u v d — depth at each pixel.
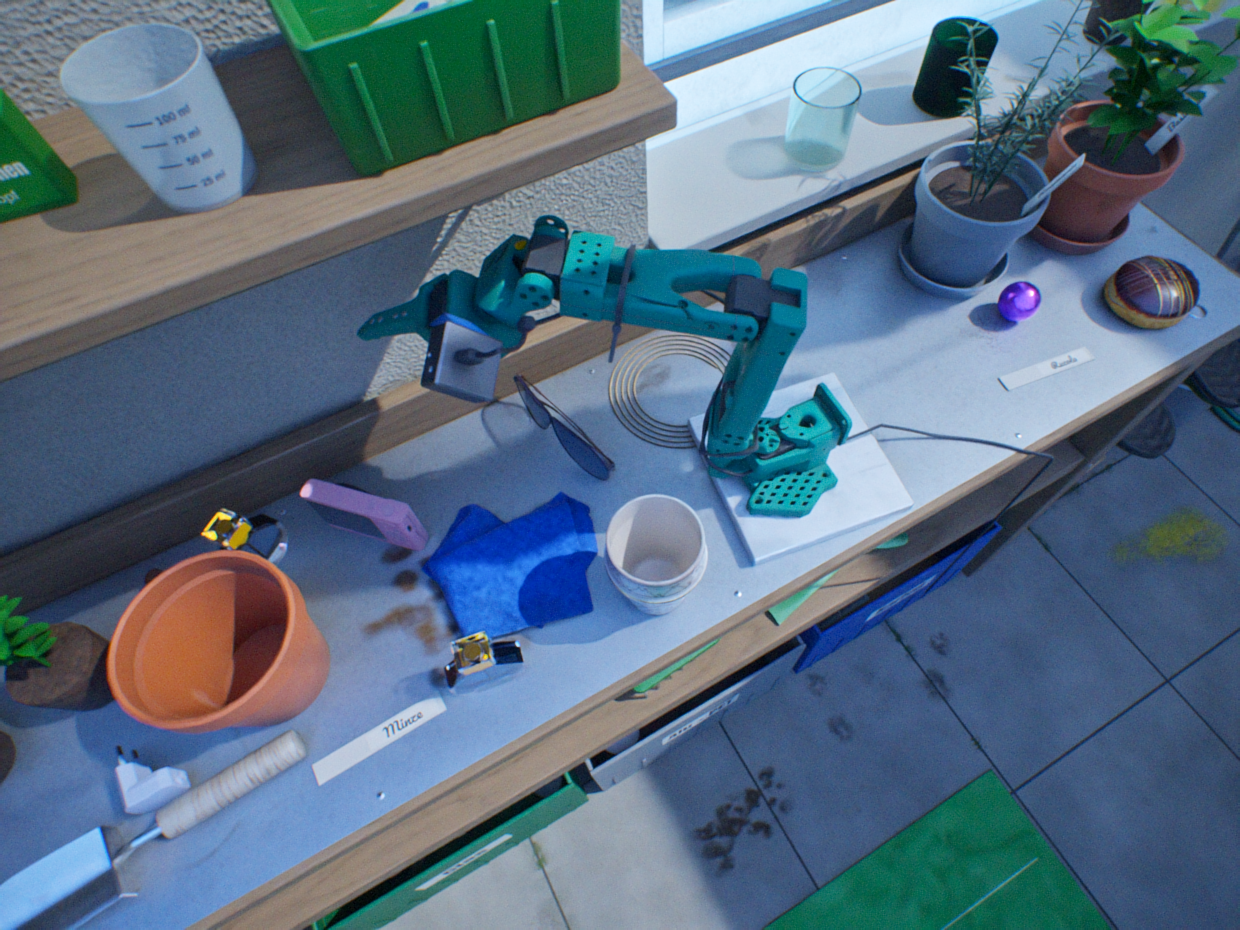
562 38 0.360
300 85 0.409
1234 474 1.625
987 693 1.393
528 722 0.590
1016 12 0.916
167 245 0.346
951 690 1.396
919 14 0.856
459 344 0.454
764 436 0.615
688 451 0.717
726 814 1.292
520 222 0.628
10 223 0.355
